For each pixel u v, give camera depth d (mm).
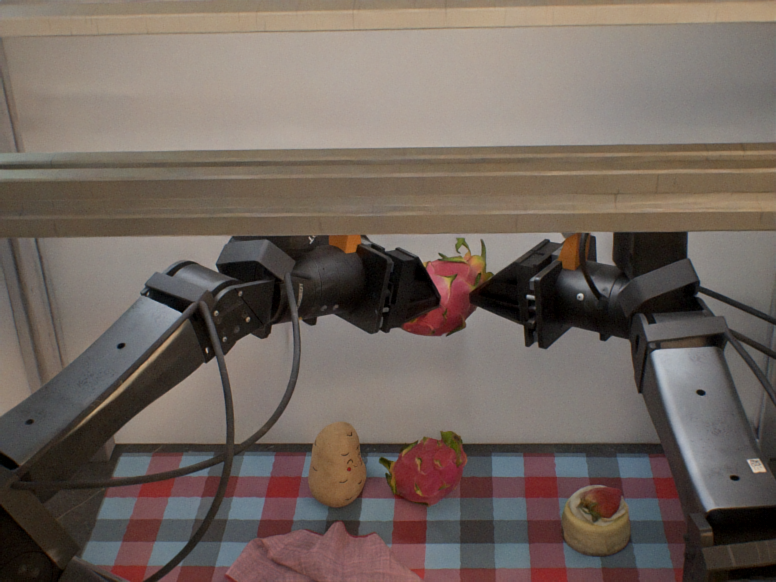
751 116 1298
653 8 901
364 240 1083
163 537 1406
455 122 1317
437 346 1467
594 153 709
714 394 896
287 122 1326
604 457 1506
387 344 1469
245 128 1332
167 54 1292
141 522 1430
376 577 1308
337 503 1414
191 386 1514
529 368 1478
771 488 814
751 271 1395
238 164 722
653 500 1432
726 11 899
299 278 1011
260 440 1553
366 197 712
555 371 1478
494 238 1388
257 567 1354
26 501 826
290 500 1456
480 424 1524
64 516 1446
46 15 929
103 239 1412
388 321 1076
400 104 1309
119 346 915
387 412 1521
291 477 1493
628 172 687
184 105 1321
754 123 1302
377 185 697
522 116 1310
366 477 1488
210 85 1308
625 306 1015
